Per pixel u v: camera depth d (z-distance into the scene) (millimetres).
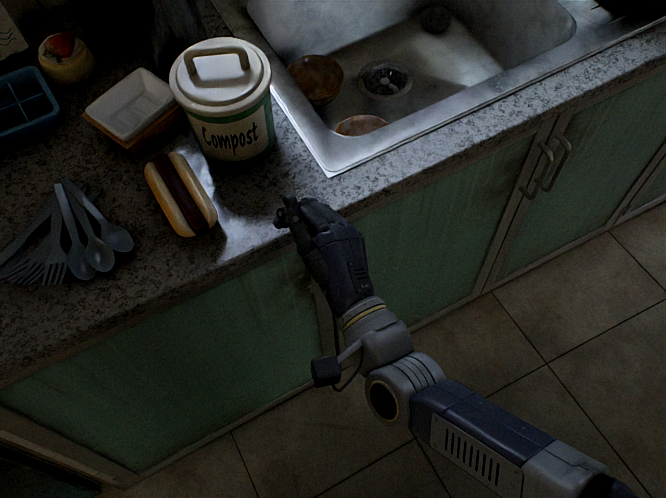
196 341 1007
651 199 1671
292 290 1033
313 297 1099
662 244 1754
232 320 1011
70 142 931
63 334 777
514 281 1713
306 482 1472
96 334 801
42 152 923
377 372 631
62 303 798
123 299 798
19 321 788
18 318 790
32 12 1054
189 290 827
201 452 1516
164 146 922
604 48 979
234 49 770
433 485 1459
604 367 1585
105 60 1014
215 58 810
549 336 1630
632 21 1004
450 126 920
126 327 855
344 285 659
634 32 992
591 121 1086
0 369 760
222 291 917
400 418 617
